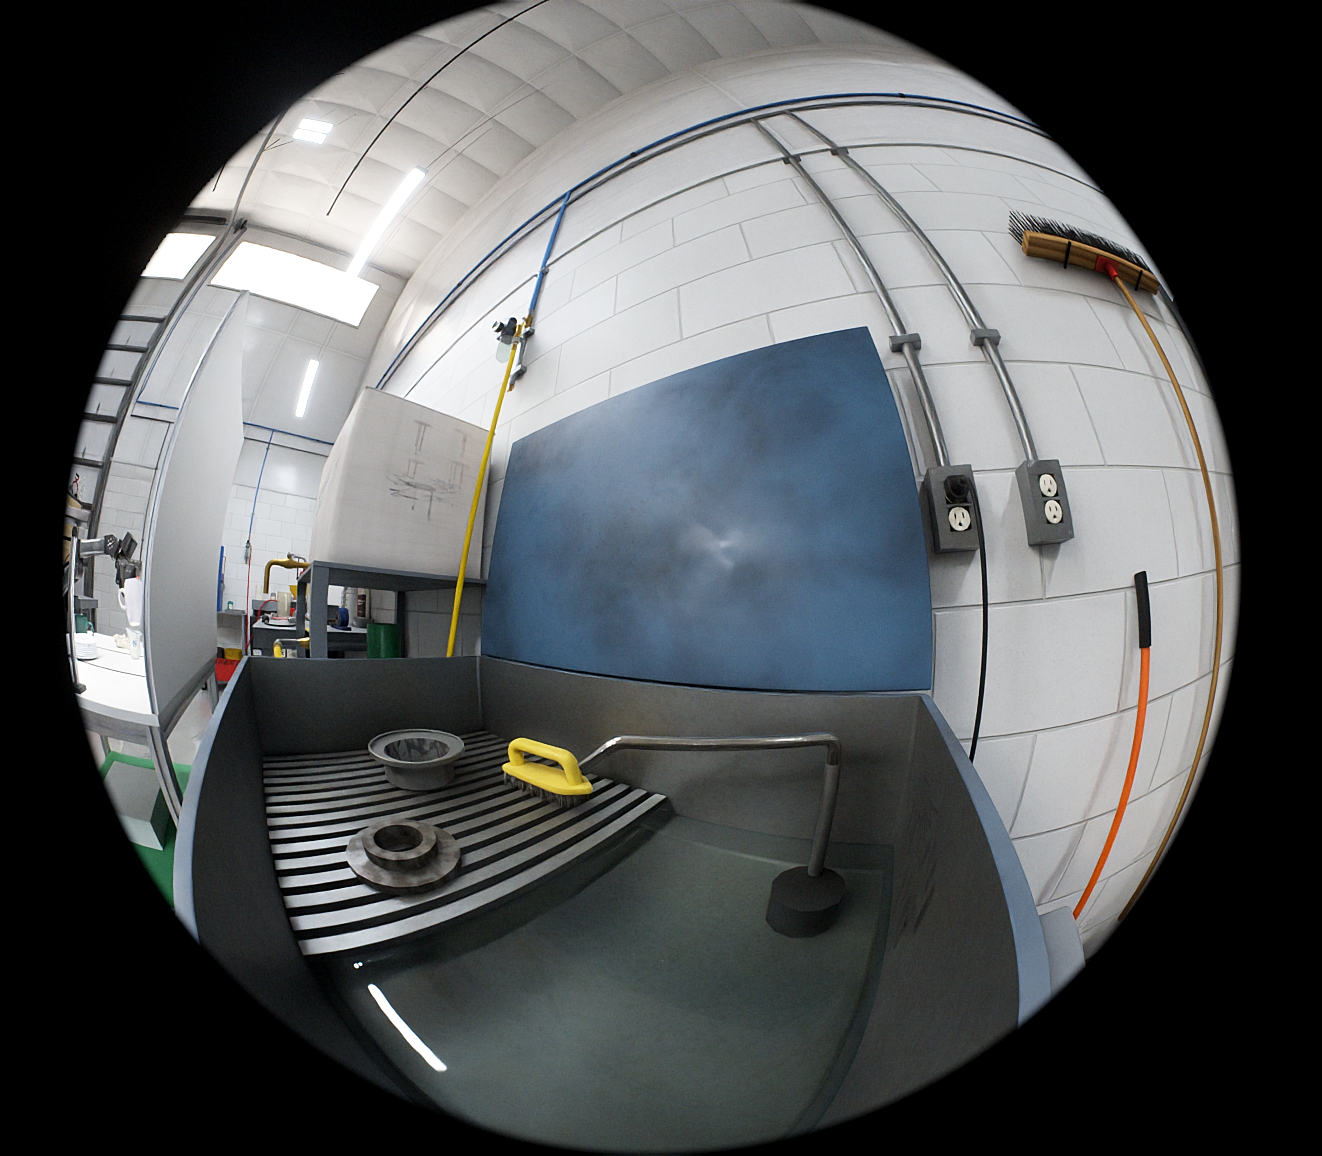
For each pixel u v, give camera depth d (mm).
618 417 716
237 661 2104
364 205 2256
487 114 1566
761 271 627
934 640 426
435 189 2611
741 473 539
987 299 351
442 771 453
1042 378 309
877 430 432
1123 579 218
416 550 797
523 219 1517
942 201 348
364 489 677
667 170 862
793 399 512
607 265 922
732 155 699
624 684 561
